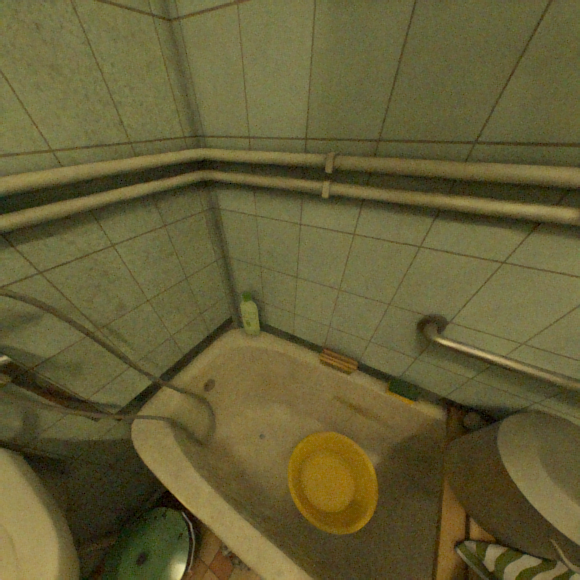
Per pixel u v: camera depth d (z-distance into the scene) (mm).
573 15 216
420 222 395
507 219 335
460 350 457
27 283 369
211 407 899
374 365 725
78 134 348
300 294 680
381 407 761
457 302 455
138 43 363
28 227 344
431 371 616
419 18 260
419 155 338
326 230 497
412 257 441
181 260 608
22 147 309
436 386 644
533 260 351
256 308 791
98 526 772
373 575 715
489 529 444
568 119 254
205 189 580
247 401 1110
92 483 669
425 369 622
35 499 345
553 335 406
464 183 333
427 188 359
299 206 491
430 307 492
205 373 821
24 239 346
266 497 864
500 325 442
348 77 321
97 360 525
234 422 1056
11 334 379
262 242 618
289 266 626
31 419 458
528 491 357
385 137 344
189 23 374
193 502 516
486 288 411
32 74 291
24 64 284
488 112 279
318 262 566
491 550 429
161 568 660
